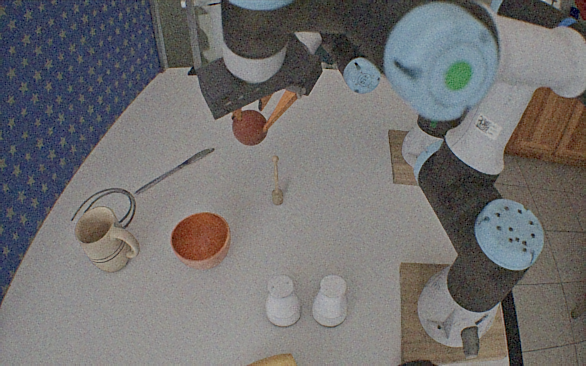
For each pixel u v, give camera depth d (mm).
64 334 422
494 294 345
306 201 653
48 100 573
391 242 584
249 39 253
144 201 648
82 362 394
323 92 952
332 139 793
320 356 440
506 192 1699
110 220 529
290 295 428
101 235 544
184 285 517
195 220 558
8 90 440
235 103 374
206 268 507
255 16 223
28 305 445
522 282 1285
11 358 359
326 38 615
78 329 434
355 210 638
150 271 532
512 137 1767
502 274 317
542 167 1866
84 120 723
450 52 143
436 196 420
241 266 548
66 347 406
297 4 224
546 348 1036
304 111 878
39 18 473
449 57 145
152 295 499
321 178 699
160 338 446
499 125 342
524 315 1166
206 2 1008
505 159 1910
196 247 558
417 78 153
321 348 449
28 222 541
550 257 1368
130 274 524
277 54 292
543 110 1581
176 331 458
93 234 525
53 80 576
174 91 976
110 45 770
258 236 593
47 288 480
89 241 515
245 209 638
